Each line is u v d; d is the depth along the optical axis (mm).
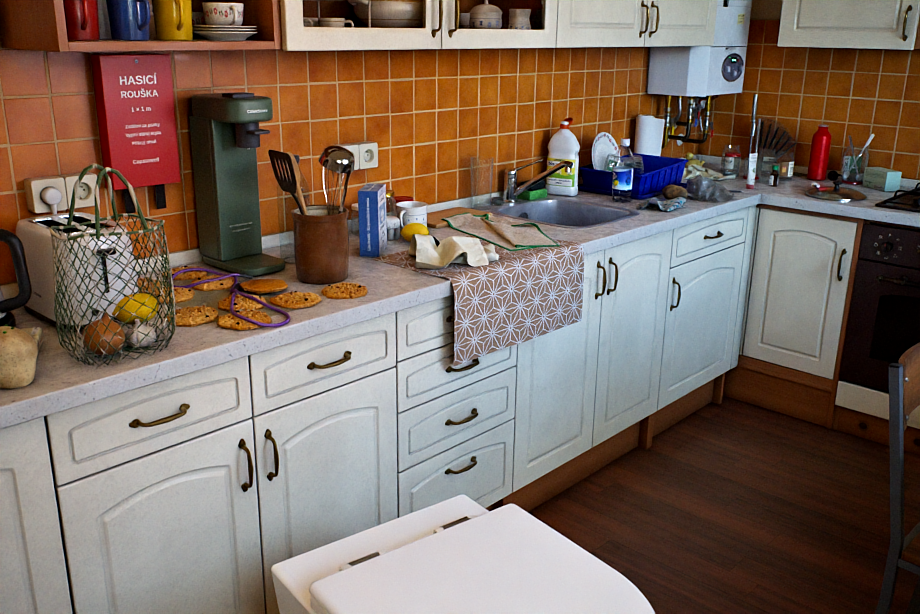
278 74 2307
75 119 1947
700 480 2923
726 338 3385
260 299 1903
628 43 2928
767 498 2816
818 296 3229
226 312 1841
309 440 1903
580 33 2725
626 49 3454
